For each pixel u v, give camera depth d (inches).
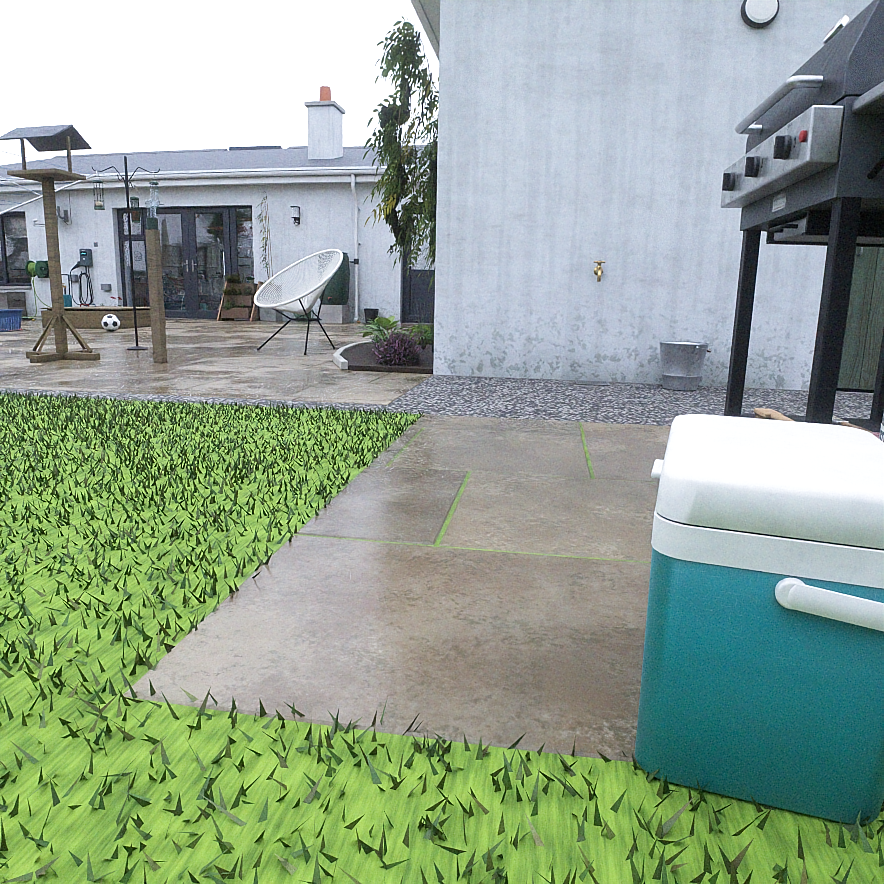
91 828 23.76
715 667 24.90
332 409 113.36
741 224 72.02
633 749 28.79
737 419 34.89
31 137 169.49
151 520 57.07
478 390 141.22
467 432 96.62
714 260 150.89
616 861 22.95
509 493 66.91
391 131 154.61
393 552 50.92
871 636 22.58
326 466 76.43
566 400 129.89
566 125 149.90
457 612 41.40
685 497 24.07
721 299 152.46
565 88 148.22
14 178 488.71
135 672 33.80
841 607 22.24
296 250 476.25
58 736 28.78
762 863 22.79
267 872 22.22
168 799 25.39
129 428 95.34
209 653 35.93
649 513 61.40
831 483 22.63
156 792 25.73
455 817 24.95
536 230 156.02
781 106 60.55
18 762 26.75
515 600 43.20
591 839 23.94
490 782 26.85
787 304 150.26
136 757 27.69
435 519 58.67
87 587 43.48
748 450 27.53
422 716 30.95
